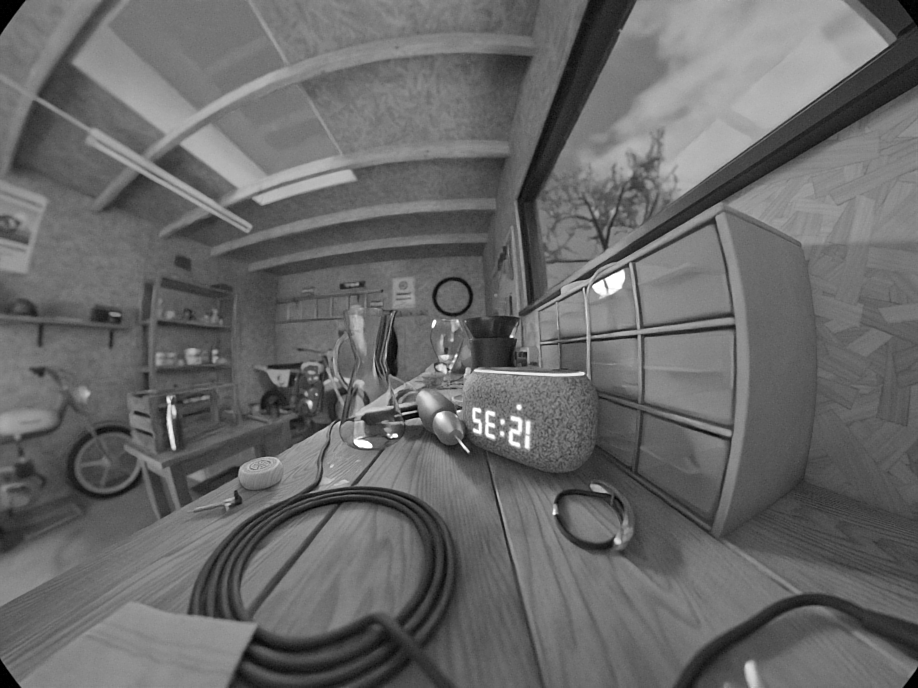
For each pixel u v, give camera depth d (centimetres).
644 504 13.4
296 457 24.0
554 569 9.7
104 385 67.8
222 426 87.5
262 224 157.3
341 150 103.1
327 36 40.0
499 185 145.8
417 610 7.5
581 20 24.6
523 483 20.1
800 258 8.0
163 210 91.9
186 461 54.7
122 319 83.2
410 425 40.2
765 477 7.5
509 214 126.0
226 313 197.7
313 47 42.6
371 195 152.5
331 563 9.9
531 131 70.7
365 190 145.4
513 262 118.8
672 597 5.6
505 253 131.7
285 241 196.6
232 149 90.7
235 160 96.2
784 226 9.5
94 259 56.2
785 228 9.4
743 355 8.2
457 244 253.1
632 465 17.9
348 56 46.1
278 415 117.4
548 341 42.0
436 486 20.3
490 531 13.8
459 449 29.4
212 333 178.6
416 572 10.1
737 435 8.1
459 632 6.4
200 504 11.2
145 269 98.9
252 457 154.2
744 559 5.6
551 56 40.2
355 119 83.8
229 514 11.4
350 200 154.3
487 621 6.9
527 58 55.3
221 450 73.5
